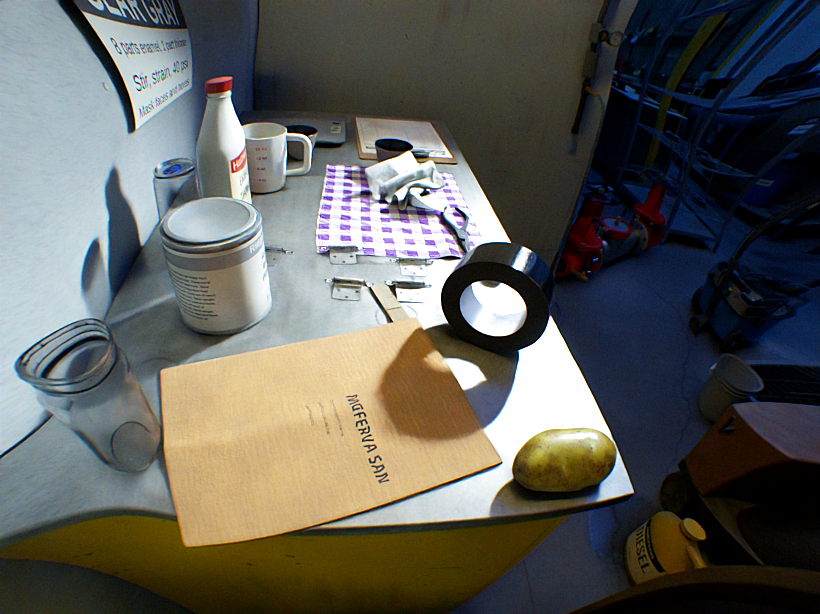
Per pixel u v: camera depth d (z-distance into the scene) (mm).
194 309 451
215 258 412
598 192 1944
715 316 1986
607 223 2315
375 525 336
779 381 1689
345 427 398
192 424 380
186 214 440
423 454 388
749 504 1094
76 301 406
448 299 487
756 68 4282
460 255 664
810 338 2164
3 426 337
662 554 951
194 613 713
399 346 488
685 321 2134
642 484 1349
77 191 396
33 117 364
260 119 1088
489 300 587
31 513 298
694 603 536
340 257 622
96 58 438
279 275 576
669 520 989
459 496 364
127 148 501
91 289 445
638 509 1265
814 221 3353
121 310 486
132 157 525
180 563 476
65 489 308
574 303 2132
